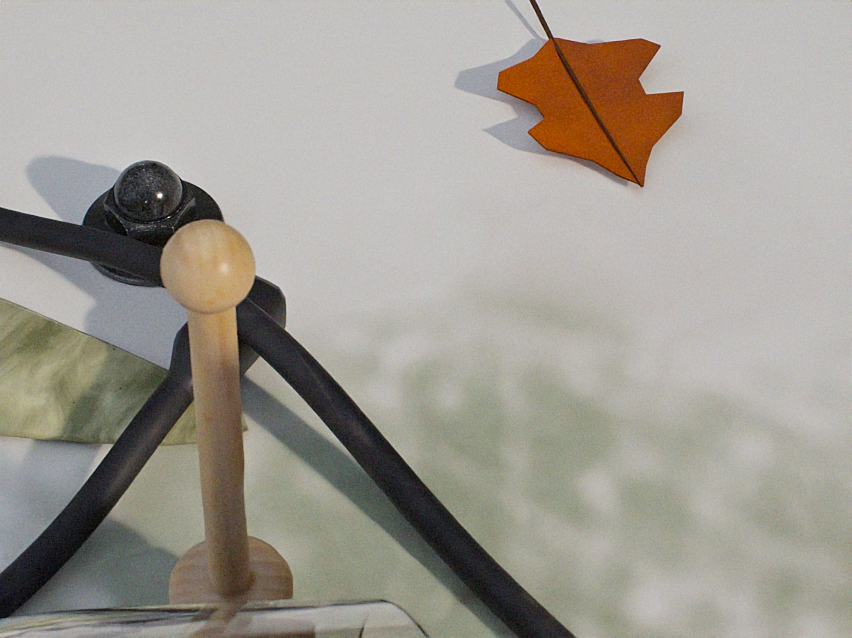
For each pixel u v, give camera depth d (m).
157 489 0.353
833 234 0.397
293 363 0.349
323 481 0.355
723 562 0.346
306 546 0.346
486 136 0.412
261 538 0.347
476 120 0.415
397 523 0.349
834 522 0.352
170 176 0.380
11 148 0.407
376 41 0.430
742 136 0.414
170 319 0.379
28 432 0.357
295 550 0.346
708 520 0.352
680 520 0.351
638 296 0.385
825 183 0.406
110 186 0.401
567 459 0.359
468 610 0.338
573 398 0.368
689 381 0.372
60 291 0.383
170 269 0.245
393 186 0.403
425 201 0.400
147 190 0.377
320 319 0.380
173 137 0.410
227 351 0.260
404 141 0.411
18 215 0.381
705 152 0.411
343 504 0.352
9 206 0.396
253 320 0.351
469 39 0.431
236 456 0.279
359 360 0.373
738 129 0.416
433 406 0.367
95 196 0.399
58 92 0.418
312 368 0.349
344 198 0.400
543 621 0.329
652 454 0.361
